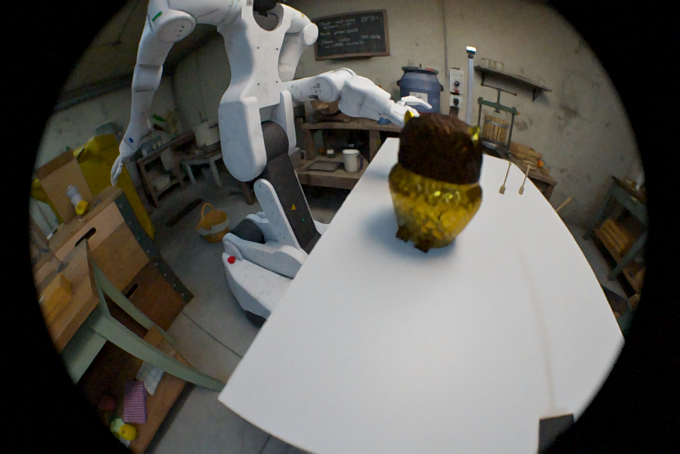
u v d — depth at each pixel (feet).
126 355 1.675
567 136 3.033
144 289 2.372
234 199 6.945
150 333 2.030
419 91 3.615
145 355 1.027
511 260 0.954
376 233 1.269
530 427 0.228
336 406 0.516
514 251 1.006
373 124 4.596
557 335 0.483
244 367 0.632
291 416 0.476
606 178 2.593
